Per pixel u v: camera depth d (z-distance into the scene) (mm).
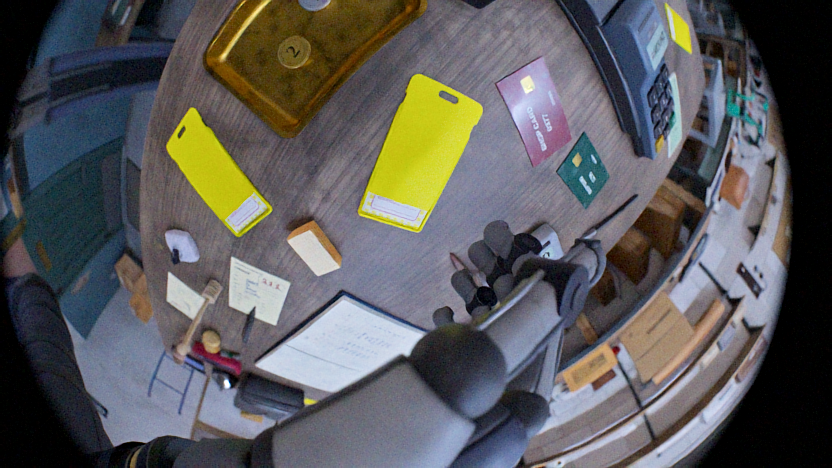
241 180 169
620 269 1246
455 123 161
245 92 125
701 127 621
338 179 180
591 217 224
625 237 1004
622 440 440
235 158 161
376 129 162
